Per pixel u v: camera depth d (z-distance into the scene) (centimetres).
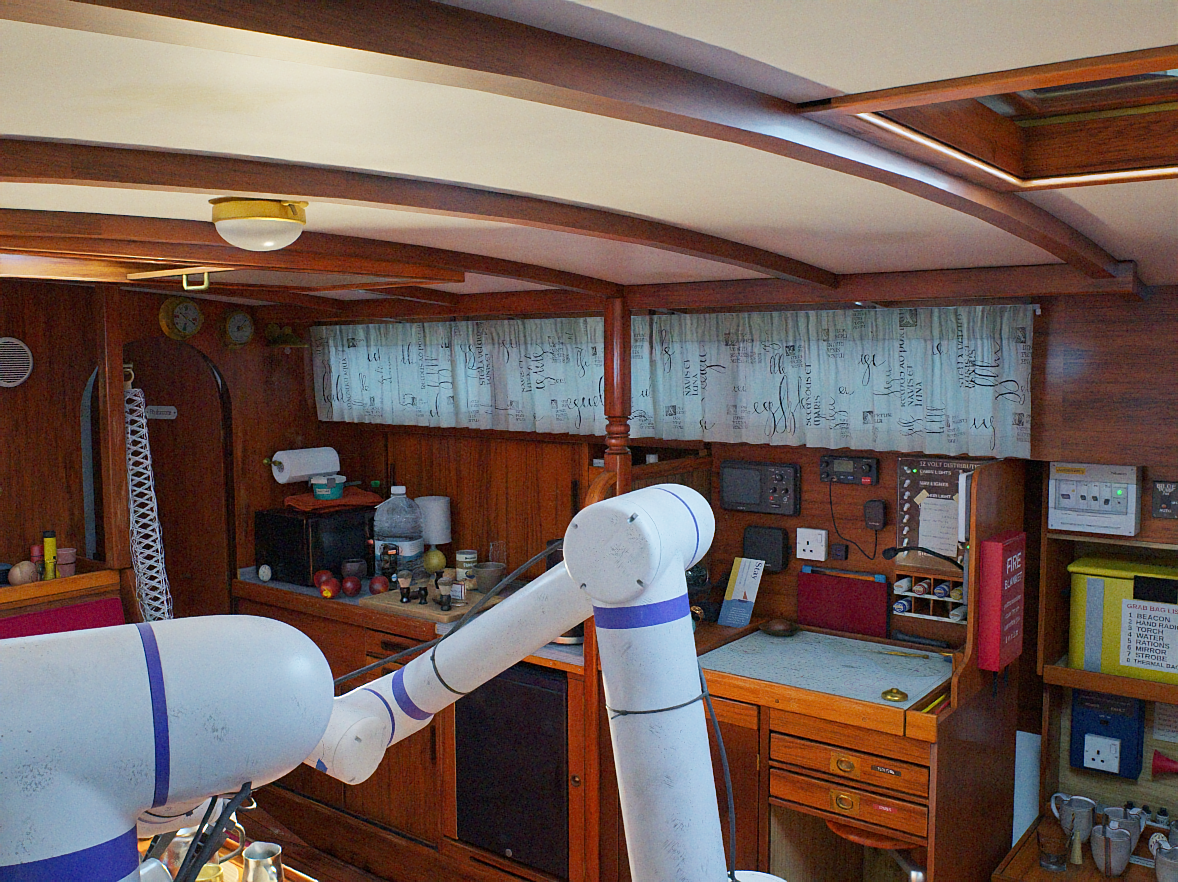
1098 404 241.7
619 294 281.5
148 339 394.8
